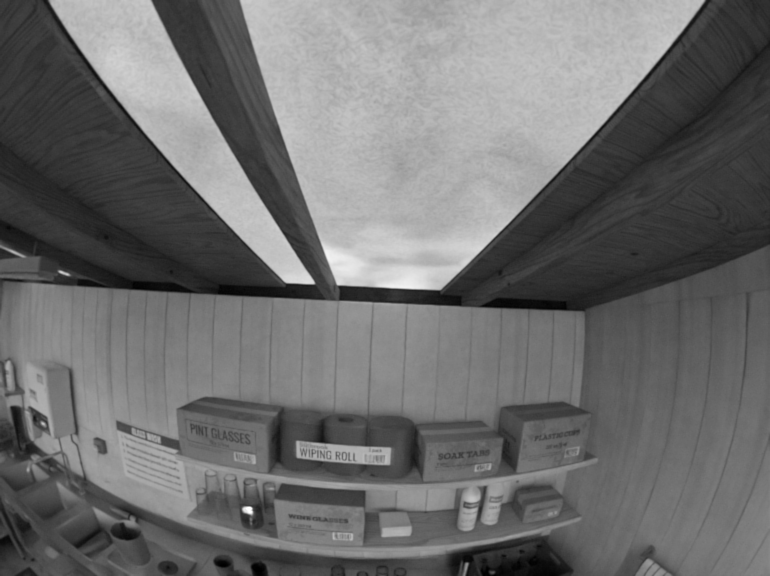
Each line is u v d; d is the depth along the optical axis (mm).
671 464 590
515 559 996
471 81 310
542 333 1264
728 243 478
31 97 152
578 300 1359
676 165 272
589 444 1089
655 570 378
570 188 478
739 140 142
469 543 895
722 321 500
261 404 1155
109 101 255
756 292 364
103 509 949
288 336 1217
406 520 1021
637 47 176
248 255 953
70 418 1035
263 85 288
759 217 319
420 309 1250
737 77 98
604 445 986
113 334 1169
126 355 1168
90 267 1018
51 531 495
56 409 933
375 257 1017
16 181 259
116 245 664
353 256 1015
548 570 868
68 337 1144
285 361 1206
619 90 253
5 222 456
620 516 736
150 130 360
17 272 419
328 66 297
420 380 1223
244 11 200
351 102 362
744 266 411
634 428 833
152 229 710
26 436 1013
